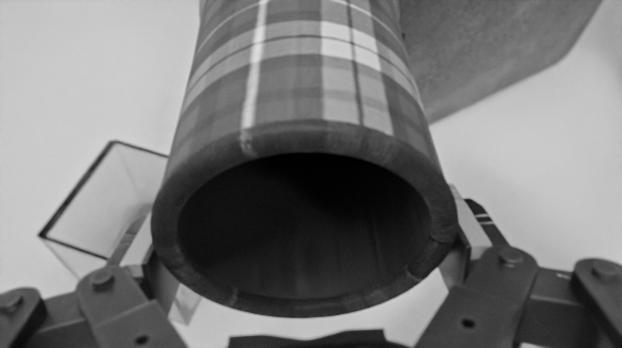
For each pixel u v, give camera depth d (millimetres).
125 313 91
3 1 498
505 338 83
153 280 119
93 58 453
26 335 97
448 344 79
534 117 431
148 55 458
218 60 124
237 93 107
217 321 312
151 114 414
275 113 98
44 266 329
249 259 152
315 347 88
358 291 144
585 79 464
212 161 97
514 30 352
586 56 484
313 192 179
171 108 420
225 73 116
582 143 415
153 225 112
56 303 109
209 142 98
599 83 461
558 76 465
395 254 142
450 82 361
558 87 455
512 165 398
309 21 124
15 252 334
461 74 360
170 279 133
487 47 349
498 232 126
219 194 158
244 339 92
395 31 150
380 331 92
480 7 305
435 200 108
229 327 310
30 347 102
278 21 125
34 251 335
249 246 155
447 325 83
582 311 100
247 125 97
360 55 119
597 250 354
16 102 416
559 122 429
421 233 131
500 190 382
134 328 86
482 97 421
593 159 405
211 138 100
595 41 499
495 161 399
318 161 191
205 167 98
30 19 483
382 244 149
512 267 104
